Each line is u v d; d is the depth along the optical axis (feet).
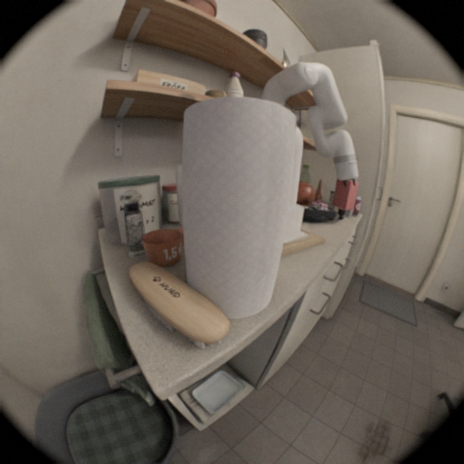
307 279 0.897
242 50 1.256
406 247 4.327
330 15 1.462
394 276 4.814
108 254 1.032
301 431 1.465
